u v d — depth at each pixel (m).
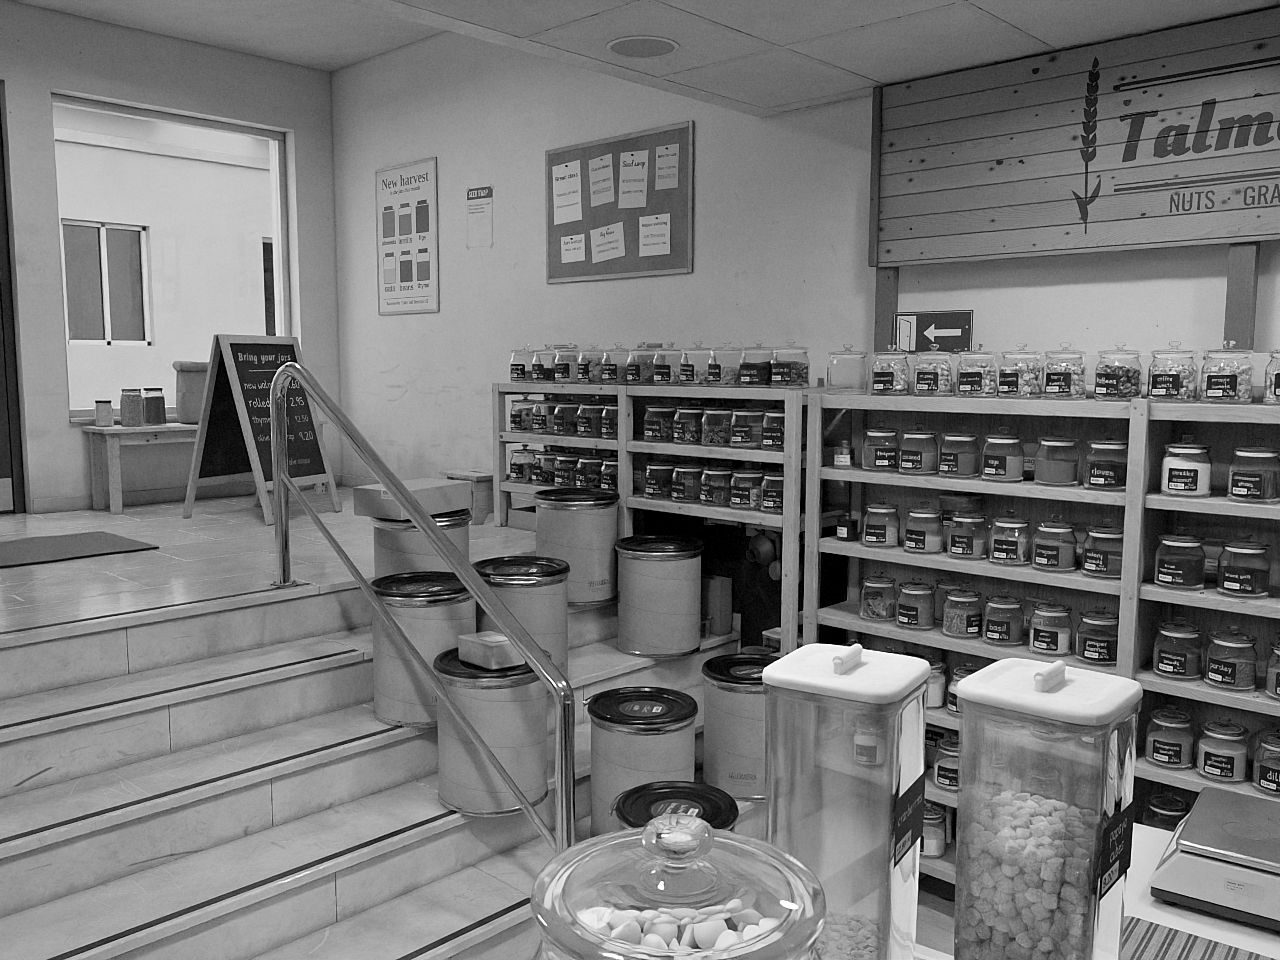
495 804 3.040
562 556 4.084
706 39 3.168
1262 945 1.843
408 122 5.780
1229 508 2.823
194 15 5.252
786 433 3.746
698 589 4.100
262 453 5.011
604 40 3.180
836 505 4.056
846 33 3.102
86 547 4.314
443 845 3.043
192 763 2.962
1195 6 2.867
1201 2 2.835
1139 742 3.162
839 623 3.707
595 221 4.833
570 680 3.746
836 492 4.052
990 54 3.315
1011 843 0.805
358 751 3.127
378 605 3.194
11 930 2.426
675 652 4.036
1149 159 3.086
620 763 3.172
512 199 5.234
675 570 4.000
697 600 4.096
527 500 5.314
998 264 3.549
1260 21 2.867
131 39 5.457
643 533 4.776
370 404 6.261
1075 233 3.249
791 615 3.797
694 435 4.108
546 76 4.996
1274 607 2.767
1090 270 3.343
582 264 4.914
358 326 6.284
